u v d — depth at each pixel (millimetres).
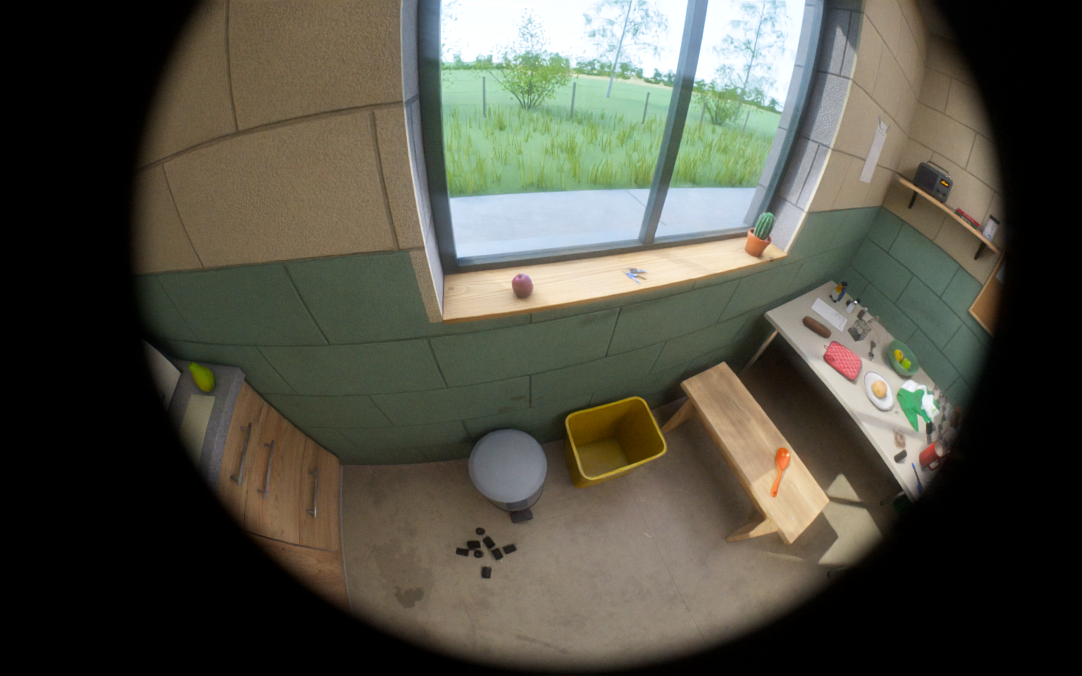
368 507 779
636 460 1090
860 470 868
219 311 369
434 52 431
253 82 236
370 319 525
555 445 1227
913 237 1031
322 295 457
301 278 422
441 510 871
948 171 743
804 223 884
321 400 619
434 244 596
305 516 449
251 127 266
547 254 773
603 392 1051
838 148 728
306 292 440
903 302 1090
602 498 1010
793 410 1351
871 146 814
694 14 519
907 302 1060
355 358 570
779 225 969
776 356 1738
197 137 217
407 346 598
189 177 234
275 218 351
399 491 894
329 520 554
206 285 330
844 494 782
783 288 1133
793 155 871
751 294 1018
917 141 923
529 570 700
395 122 358
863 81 602
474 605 520
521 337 697
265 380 512
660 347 979
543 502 979
